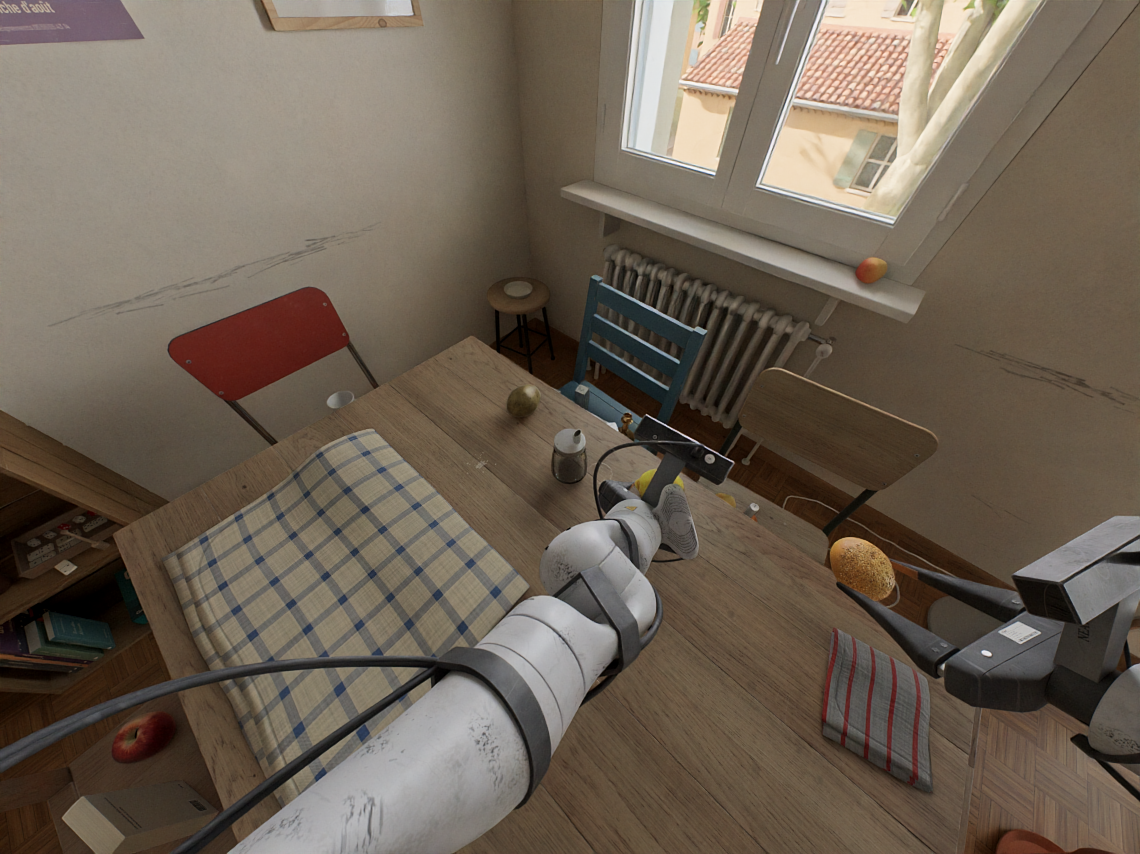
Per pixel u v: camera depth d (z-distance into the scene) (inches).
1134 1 25.00
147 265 38.91
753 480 66.35
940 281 39.20
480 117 56.22
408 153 51.51
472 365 39.36
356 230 51.72
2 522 40.70
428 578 24.45
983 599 14.71
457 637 22.52
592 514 28.83
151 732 27.08
